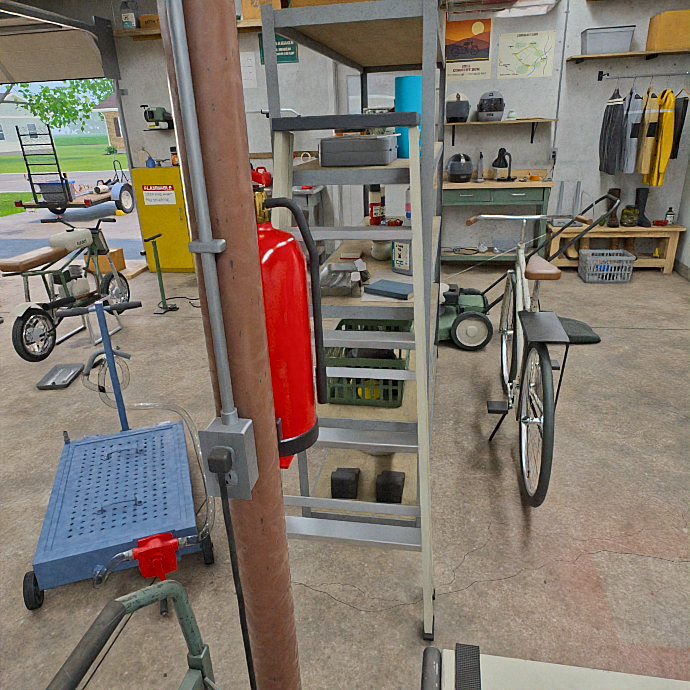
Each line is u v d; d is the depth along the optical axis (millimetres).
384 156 1687
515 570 1956
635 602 1808
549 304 4647
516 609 1802
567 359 3602
